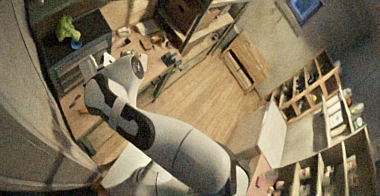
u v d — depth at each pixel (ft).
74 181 2.038
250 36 9.748
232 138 7.717
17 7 0.671
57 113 2.106
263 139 5.328
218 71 9.888
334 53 5.735
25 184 0.570
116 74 1.389
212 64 9.858
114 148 5.287
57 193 3.429
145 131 0.942
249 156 5.602
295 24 7.108
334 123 3.533
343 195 1.885
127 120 0.968
